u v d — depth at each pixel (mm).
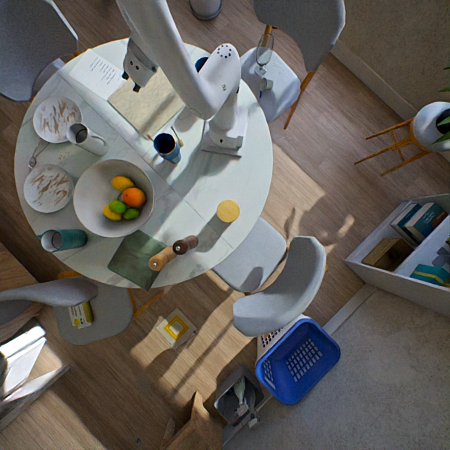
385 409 770
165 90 621
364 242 1322
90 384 1308
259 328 546
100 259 601
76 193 520
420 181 1361
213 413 1295
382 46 1174
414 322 931
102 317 860
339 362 1055
